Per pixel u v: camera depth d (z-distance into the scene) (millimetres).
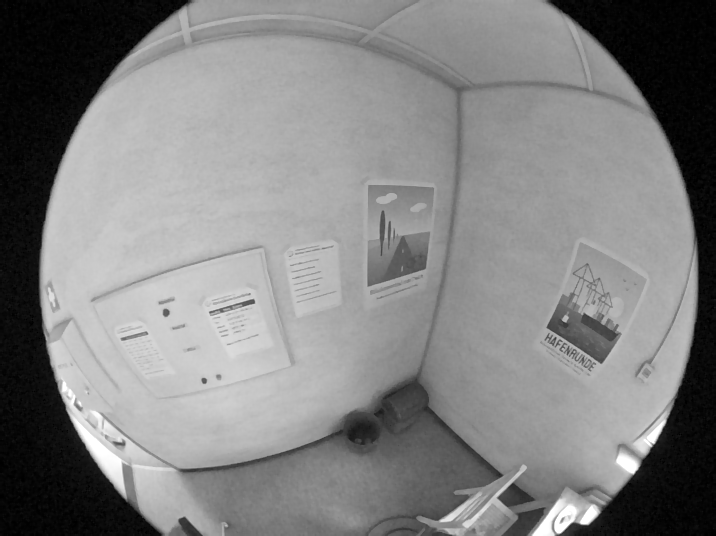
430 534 304
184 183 372
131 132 161
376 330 1074
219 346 607
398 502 849
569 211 500
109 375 266
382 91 550
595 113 200
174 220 393
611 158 240
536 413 705
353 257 807
